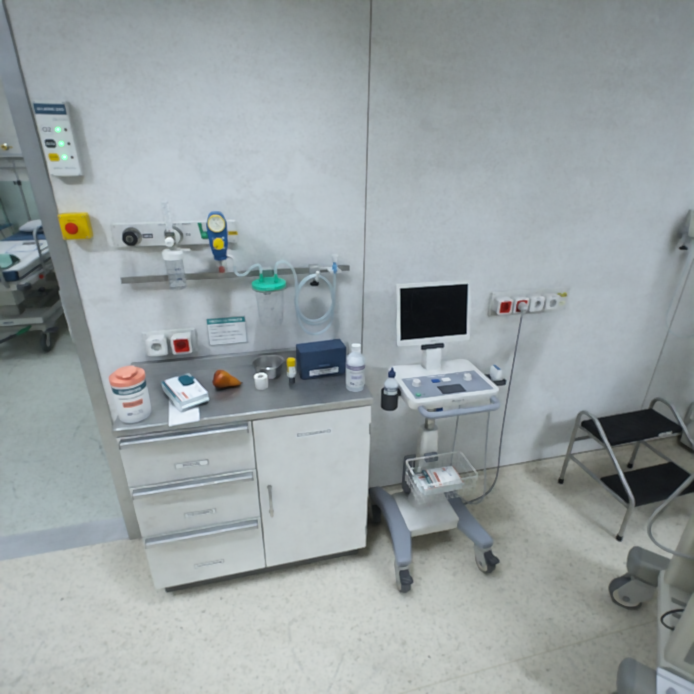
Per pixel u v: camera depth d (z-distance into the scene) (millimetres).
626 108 1850
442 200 1822
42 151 1427
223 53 1436
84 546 2107
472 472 2539
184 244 1635
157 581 1781
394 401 1714
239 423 1567
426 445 1970
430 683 1593
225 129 1527
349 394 1677
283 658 1664
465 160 1776
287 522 1819
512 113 1743
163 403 1606
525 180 1874
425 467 2023
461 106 1685
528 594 1910
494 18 1586
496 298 2060
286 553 1892
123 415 1476
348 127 1619
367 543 2141
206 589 1914
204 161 1552
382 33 1521
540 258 2054
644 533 2215
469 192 1836
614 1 1662
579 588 1938
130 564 2022
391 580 1963
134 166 1507
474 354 2193
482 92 1683
